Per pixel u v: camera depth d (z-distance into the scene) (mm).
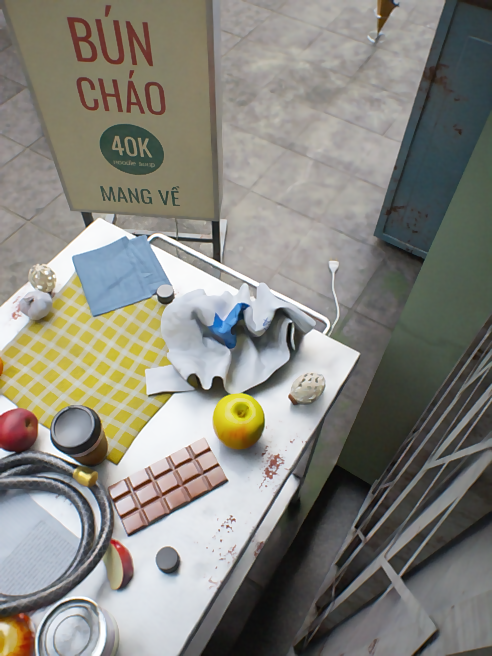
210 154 1490
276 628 1471
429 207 1808
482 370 534
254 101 2522
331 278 1968
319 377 838
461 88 1482
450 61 1453
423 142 1660
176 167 1536
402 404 1177
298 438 828
